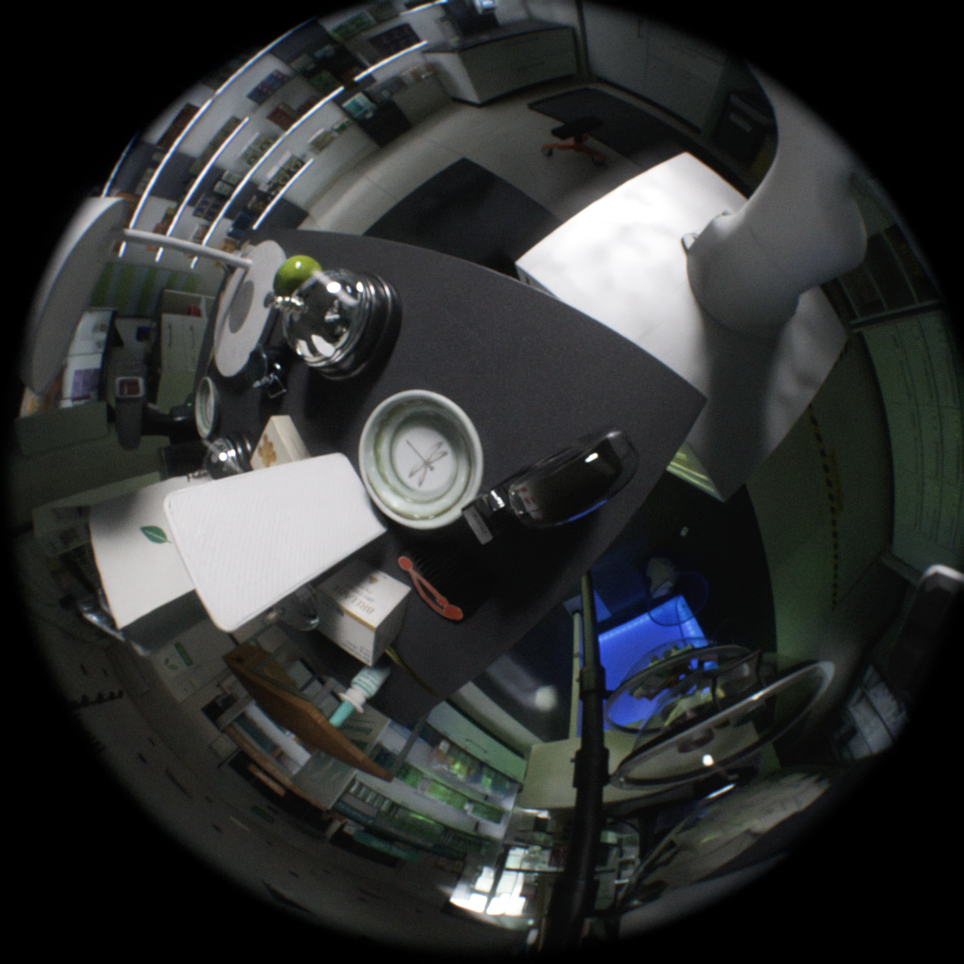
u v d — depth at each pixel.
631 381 0.158
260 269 0.200
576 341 0.162
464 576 0.209
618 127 0.614
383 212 1.098
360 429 0.215
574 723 0.646
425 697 0.274
